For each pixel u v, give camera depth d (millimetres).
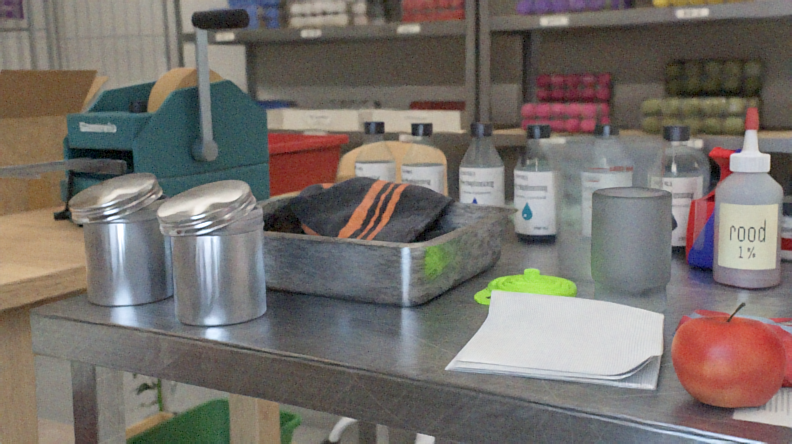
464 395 627
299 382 702
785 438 535
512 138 3075
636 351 659
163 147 1265
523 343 700
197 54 1287
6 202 1444
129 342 796
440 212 1027
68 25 4813
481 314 803
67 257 1097
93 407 880
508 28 3028
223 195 790
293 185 1851
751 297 851
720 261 896
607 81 3058
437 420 641
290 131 3561
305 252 864
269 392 720
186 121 1302
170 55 4378
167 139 1271
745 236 874
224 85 1369
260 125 1450
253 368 725
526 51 3513
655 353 647
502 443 617
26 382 1065
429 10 3379
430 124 1210
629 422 569
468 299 856
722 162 981
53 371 3416
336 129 3470
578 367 643
